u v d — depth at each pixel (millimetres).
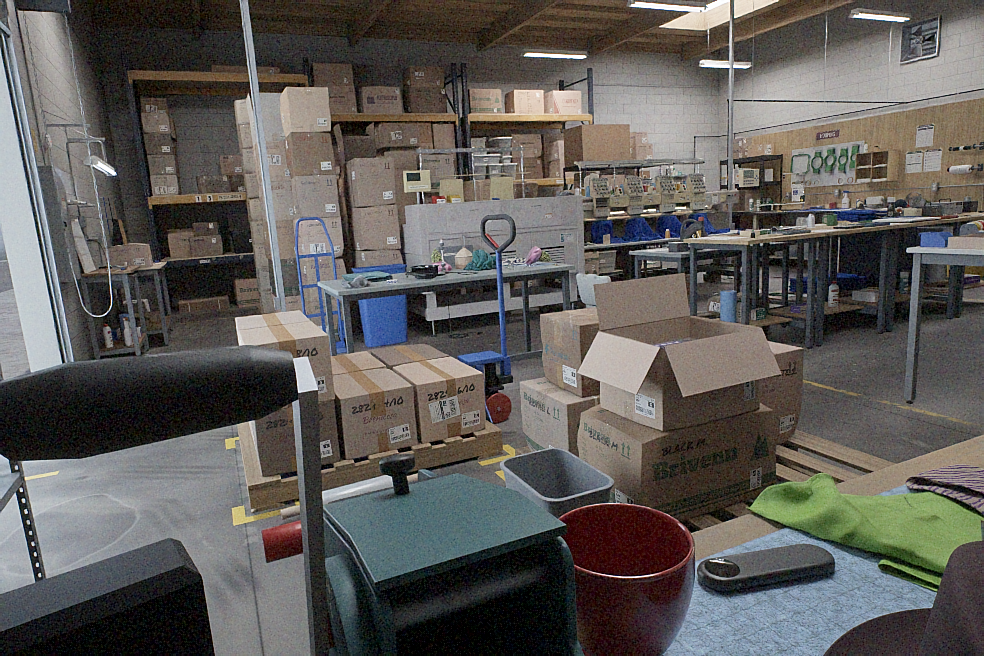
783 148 10241
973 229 3440
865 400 3592
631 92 13115
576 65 12498
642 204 7664
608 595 384
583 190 7568
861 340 4993
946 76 9821
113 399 168
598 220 7562
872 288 6133
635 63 13054
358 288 3843
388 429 2927
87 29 8540
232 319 8332
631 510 469
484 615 420
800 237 4560
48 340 4571
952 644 294
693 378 1987
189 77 8727
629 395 2183
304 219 5744
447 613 297
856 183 9159
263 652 1804
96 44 9218
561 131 12386
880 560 539
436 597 296
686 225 8118
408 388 2942
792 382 2689
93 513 2779
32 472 3316
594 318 2562
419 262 6090
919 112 8265
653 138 13514
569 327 2507
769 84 12806
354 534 318
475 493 368
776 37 12510
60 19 6617
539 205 6395
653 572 463
